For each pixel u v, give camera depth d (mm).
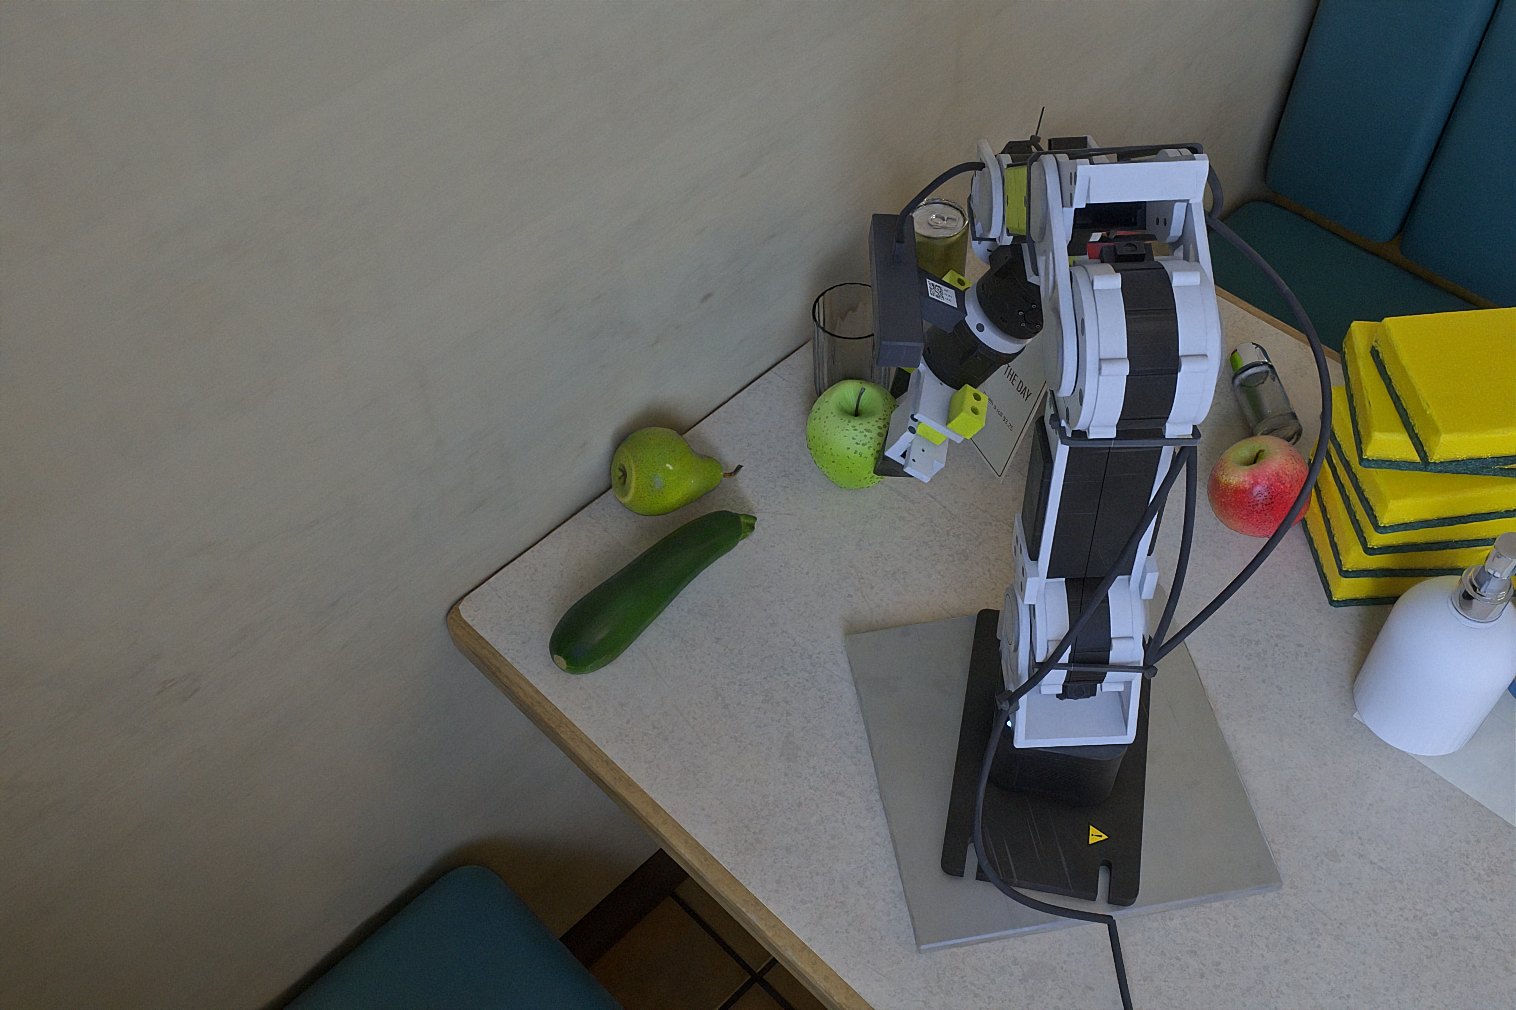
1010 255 970
